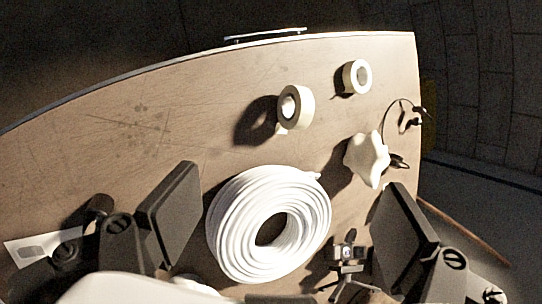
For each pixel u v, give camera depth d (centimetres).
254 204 23.6
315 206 27.8
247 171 26.5
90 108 17.9
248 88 26.2
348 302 52.8
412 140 49.0
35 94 64.8
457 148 119.6
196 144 24.5
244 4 106.7
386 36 37.0
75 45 70.8
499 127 89.0
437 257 5.2
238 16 107.0
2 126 56.4
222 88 24.6
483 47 82.7
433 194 95.3
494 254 48.9
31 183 15.2
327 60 31.1
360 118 37.1
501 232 57.5
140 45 87.2
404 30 124.1
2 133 12.6
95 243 5.3
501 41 71.7
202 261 27.8
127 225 6.0
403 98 41.5
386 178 45.7
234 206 22.7
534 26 51.0
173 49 95.5
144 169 22.0
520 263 41.7
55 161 16.6
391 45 38.2
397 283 6.6
